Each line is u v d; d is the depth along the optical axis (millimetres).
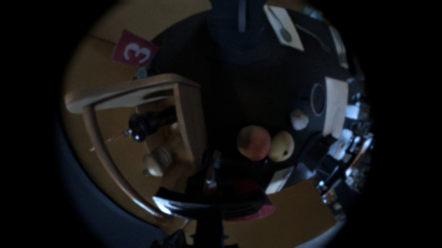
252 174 255
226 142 230
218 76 175
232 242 208
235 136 219
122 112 371
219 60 157
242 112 195
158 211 79
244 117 198
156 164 116
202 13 76
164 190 79
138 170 461
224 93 188
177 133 222
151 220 307
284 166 219
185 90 124
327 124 106
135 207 258
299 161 187
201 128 191
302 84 114
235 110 197
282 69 123
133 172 402
